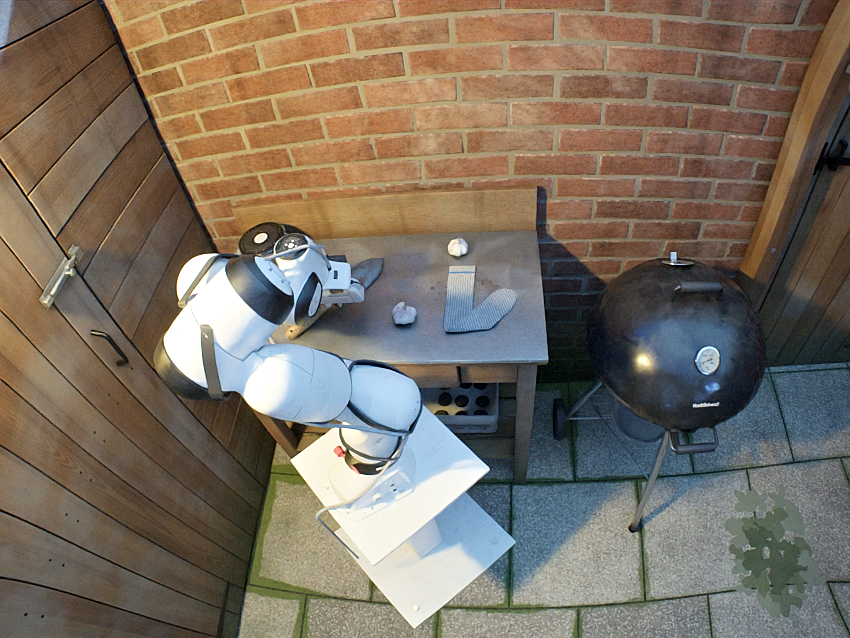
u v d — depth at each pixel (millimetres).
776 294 1526
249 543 1691
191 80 1120
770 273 1353
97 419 1006
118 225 1094
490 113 1168
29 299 812
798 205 1146
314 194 1398
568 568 1558
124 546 1035
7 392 748
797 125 996
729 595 1380
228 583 1499
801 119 975
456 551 1641
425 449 1201
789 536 1454
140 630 1026
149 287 1230
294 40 1043
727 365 1027
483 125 1195
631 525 1584
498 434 1647
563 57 1032
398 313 1220
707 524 1557
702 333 1052
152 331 1243
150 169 1212
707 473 1679
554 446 1853
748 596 1362
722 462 1692
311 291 1022
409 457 1149
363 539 1076
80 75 896
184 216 1390
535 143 1221
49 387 861
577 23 964
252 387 645
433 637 1468
